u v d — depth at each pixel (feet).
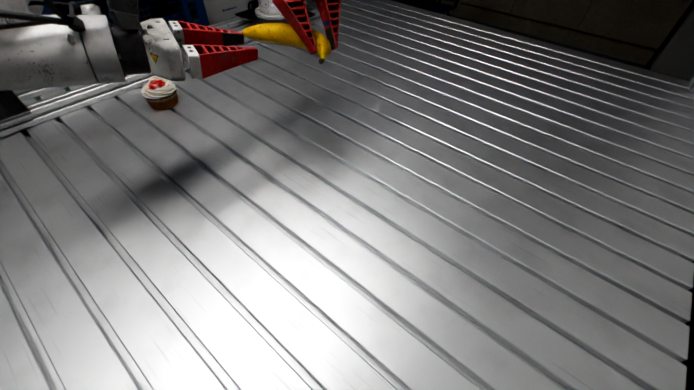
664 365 1.178
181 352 1.163
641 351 1.210
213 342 1.190
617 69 2.935
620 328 1.269
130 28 1.241
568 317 1.294
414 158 1.959
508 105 2.434
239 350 1.173
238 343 1.190
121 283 1.341
